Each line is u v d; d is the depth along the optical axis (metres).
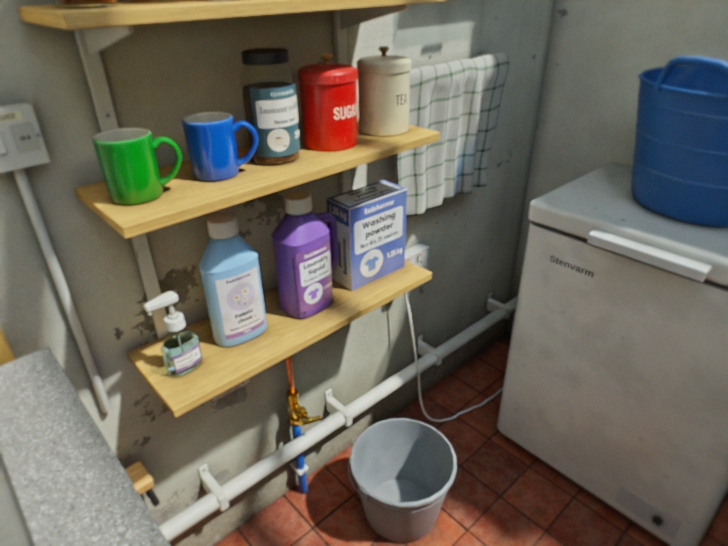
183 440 1.197
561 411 1.453
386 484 1.559
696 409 1.157
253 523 1.462
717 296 1.041
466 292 1.847
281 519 1.471
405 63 0.992
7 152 0.736
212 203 0.771
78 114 0.806
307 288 1.049
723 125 1.003
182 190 0.807
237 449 1.333
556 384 1.432
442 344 1.748
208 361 0.971
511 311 1.951
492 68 1.342
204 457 1.263
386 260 1.213
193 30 0.878
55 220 0.840
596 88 1.567
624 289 1.184
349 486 1.560
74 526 0.477
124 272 0.952
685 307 1.096
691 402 1.160
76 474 0.528
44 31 0.739
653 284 1.130
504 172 1.724
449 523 1.451
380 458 1.529
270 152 0.883
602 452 1.396
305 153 0.961
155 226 0.723
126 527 0.476
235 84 0.965
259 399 1.321
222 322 0.974
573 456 1.479
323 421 1.439
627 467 1.353
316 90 0.911
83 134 0.821
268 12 0.721
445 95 1.255
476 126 1.368
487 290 1.950
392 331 1.618
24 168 0.784
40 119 0.774
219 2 0.687
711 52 1.324
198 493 1.295
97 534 0.470
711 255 1.026
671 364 1.164
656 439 1.259
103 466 0.536
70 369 0.949
